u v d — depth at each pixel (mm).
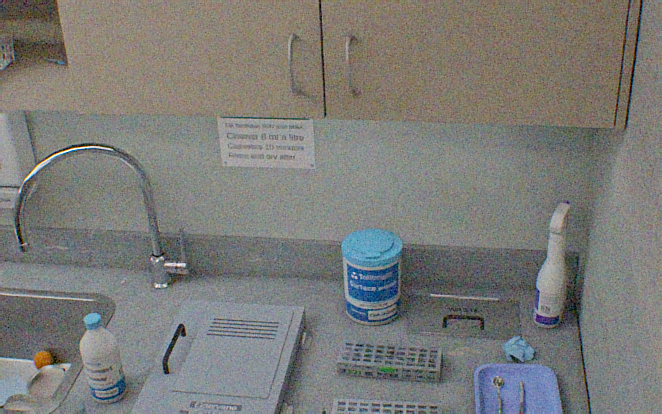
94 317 1640
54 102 1563
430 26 1369
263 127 1882
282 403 1698
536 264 1945
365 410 1666
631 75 1382
